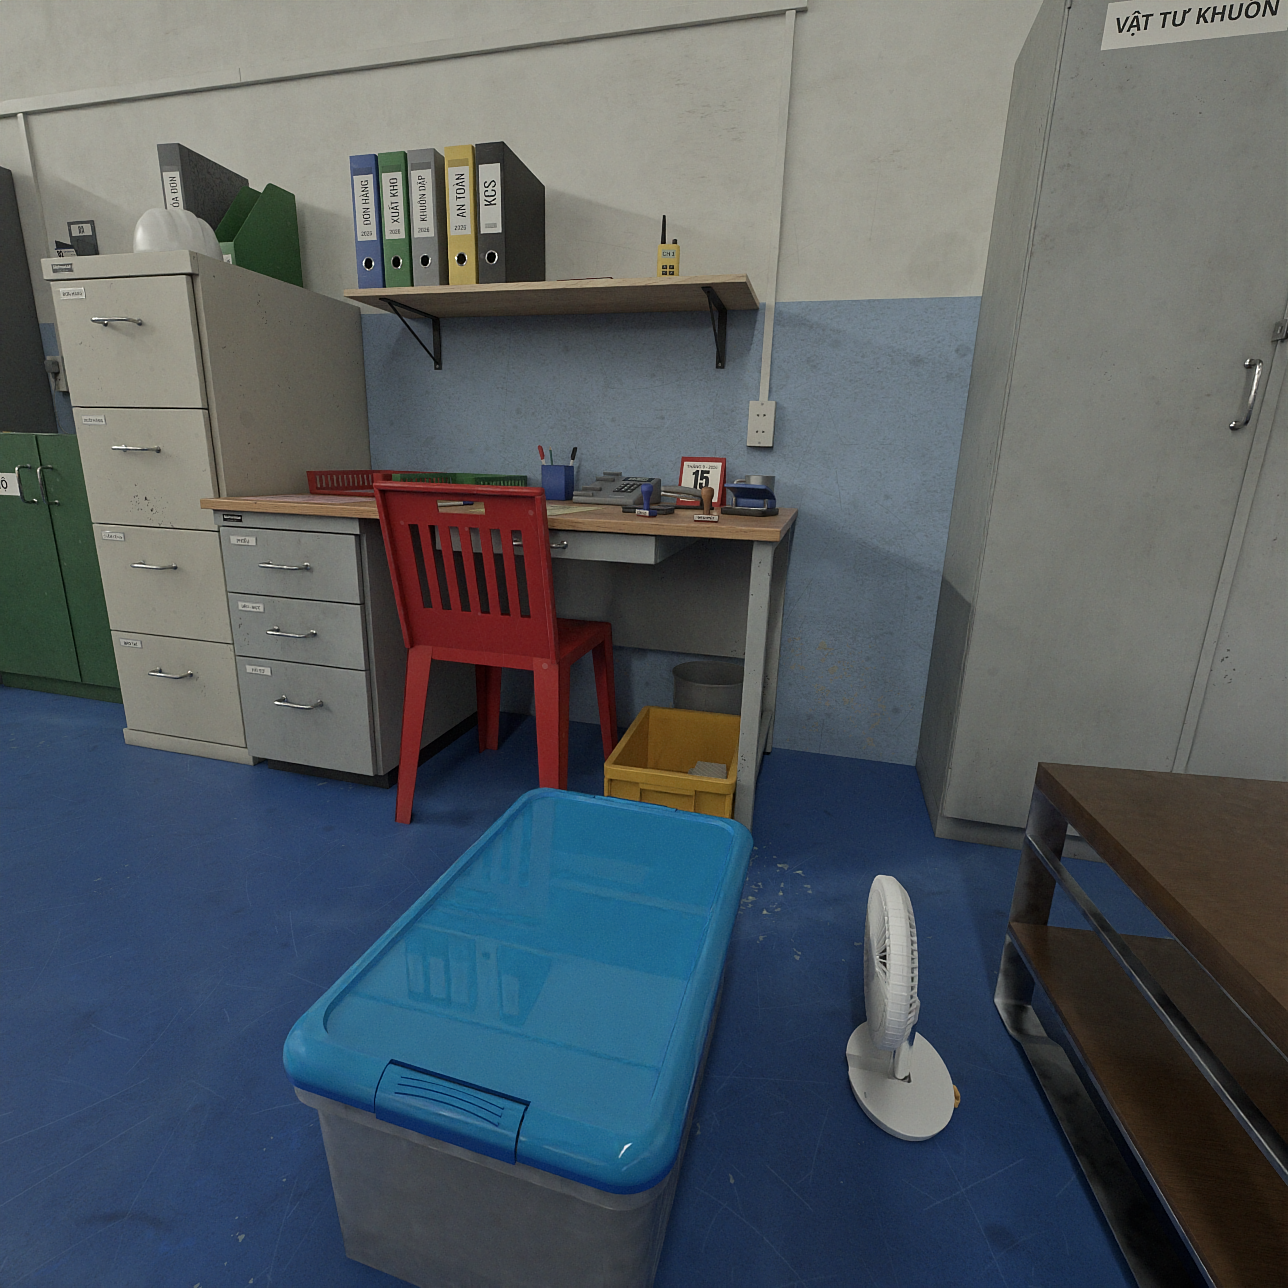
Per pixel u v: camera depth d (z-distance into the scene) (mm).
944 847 1617
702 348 1934
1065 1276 761
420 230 1770
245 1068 986
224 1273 740
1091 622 1432
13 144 2376
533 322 2043
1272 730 1391
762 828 1677
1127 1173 845
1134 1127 762
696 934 833
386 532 1462
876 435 1868
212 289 1663
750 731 1456
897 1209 824
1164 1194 699
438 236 1766
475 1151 595
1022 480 1403
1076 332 1320
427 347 2150
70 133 2306
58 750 1989
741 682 2075
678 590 2056
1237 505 1314
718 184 1825
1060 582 1429
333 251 2158
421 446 2236
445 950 793
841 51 1685
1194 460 1318
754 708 1441
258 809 1696
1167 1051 864
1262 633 1356
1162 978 989
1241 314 1247
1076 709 1479
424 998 723
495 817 1691
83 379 1764
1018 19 1581
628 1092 622
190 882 1404
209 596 1824
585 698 2296
